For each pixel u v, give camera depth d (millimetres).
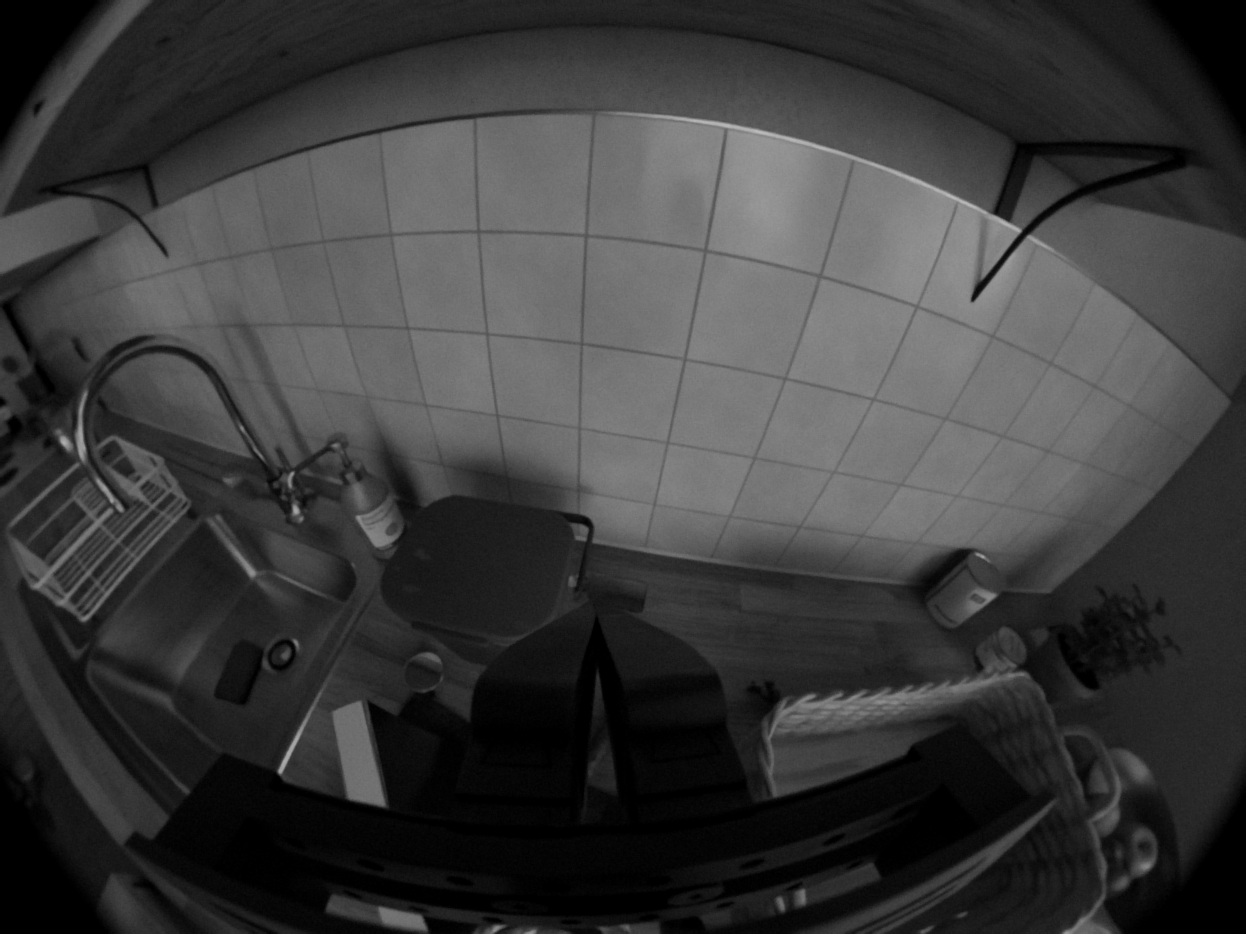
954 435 324
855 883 200
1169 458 249
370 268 301
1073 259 186
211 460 531
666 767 50
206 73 102
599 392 365
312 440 489
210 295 329
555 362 349
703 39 167
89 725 144
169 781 161
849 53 142
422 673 326
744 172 220
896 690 258
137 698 246
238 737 322
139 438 544
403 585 269
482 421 411
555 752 53
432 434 437
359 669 333
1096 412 257
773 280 269
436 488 507
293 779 224
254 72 131
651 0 130
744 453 387
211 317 353
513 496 489
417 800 149
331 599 543
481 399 391
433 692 320
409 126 213
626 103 205
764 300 281
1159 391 209
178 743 234
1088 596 392
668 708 59
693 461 404
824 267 254
